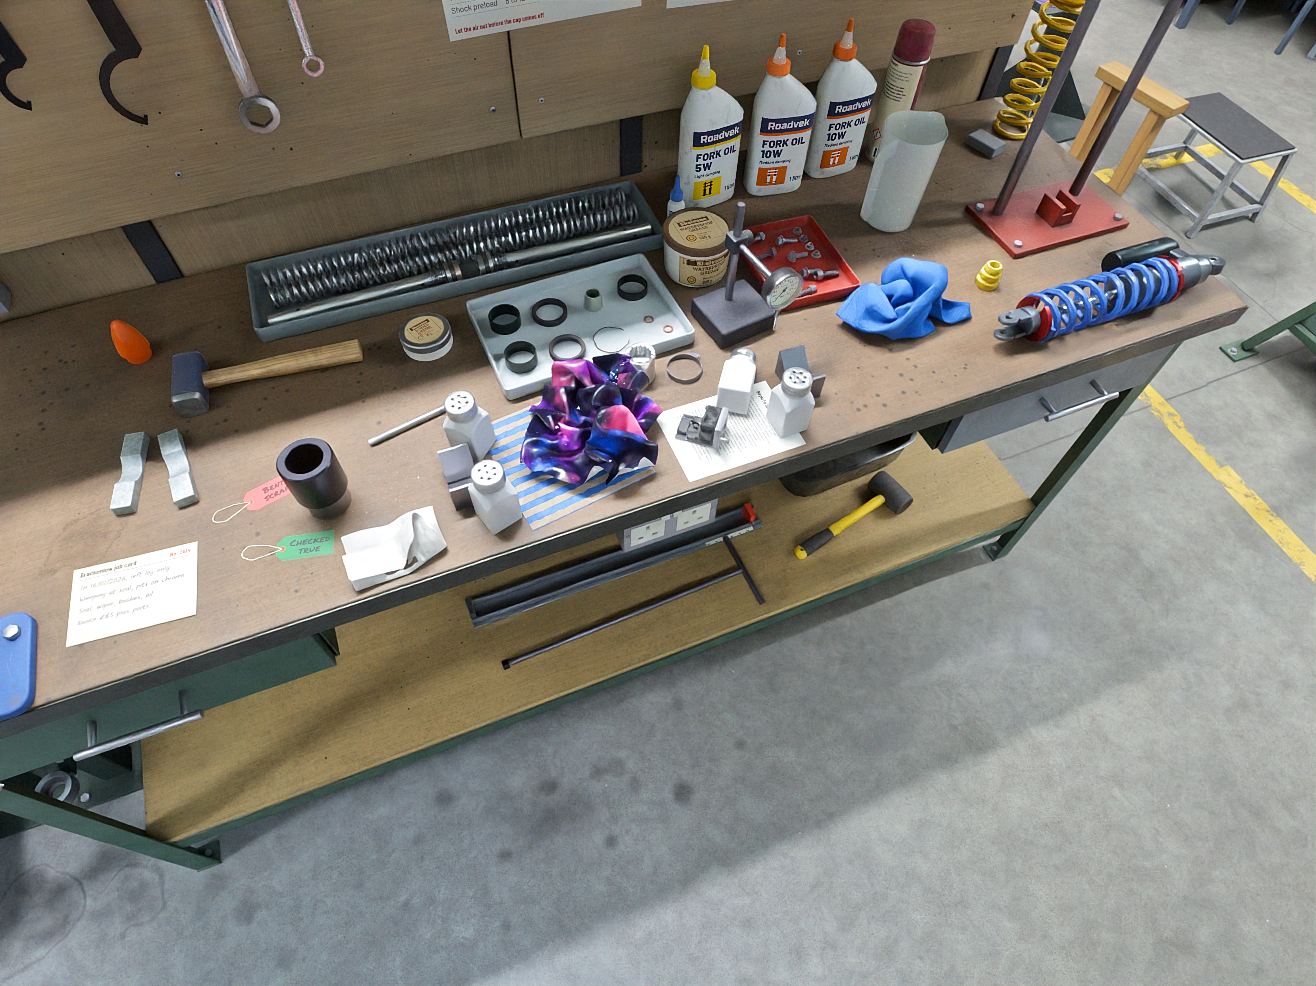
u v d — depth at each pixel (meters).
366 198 1.262
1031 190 1.388
